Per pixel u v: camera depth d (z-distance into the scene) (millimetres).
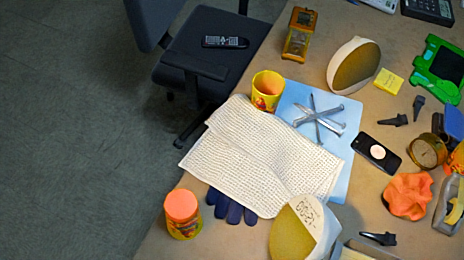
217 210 839
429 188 919
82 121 1815
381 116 1028
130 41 2115
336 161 932
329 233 709
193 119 1862
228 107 1000
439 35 1234
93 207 1591
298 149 945
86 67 1997
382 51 1165
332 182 906
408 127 1015
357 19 1238
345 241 836
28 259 1450
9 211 1549
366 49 954
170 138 1797
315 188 892
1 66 1971
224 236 827
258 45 1510
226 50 1484
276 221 824
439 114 1024
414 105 1051
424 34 1228
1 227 1508
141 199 1627
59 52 2044
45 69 1975
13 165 1665
